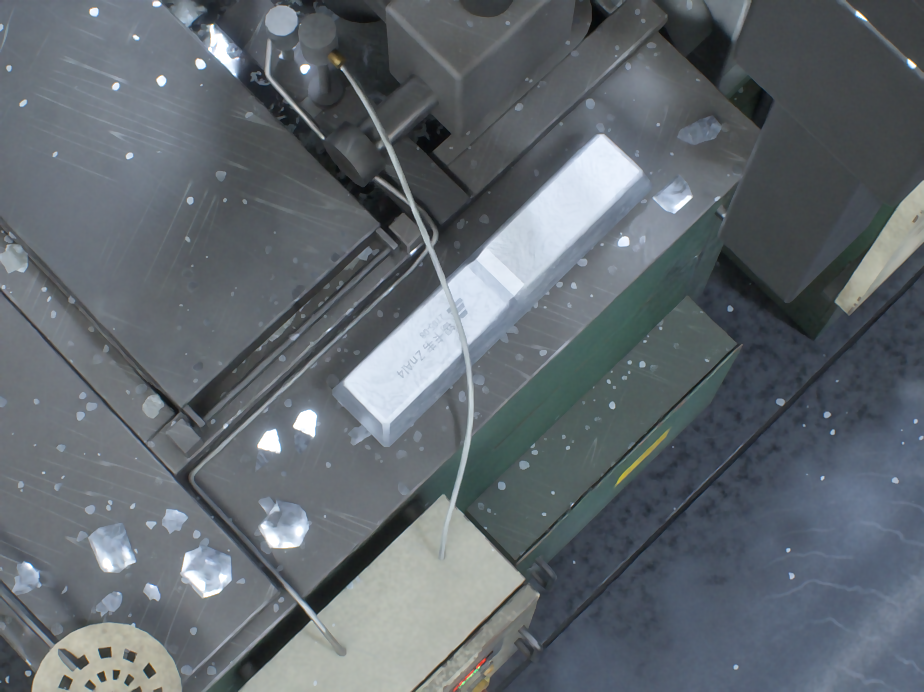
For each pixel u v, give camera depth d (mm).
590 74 2204
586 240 2149
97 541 2071
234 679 2204
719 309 3303
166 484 2092
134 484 2091
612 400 2629
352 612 2140
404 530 2329
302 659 2128
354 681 2123
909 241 2369
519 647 2408
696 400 2743
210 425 2107
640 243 2179
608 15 2230
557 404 2508
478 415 2131
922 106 1293
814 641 3172
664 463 3240
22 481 2092
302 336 2131
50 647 2016
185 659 2048
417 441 2124
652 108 2216
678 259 2359
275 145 2144
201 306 2100
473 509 2593
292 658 2128
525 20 2023
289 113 2288
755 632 3175
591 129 2210
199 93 2157
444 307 2108
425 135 2282
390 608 2141
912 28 1229
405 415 2097
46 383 2117
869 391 3271
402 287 2165
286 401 2134
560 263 2138
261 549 2096
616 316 2327
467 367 2098
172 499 2088
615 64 2208
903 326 3298
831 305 3112
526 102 2196
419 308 2110
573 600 3186
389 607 2142
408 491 2111
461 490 2436
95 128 2147
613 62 2208
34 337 2129
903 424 3258
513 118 2192
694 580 3195
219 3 2314
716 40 2351
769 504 3225
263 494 2110
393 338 2100
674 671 3160
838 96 1378
